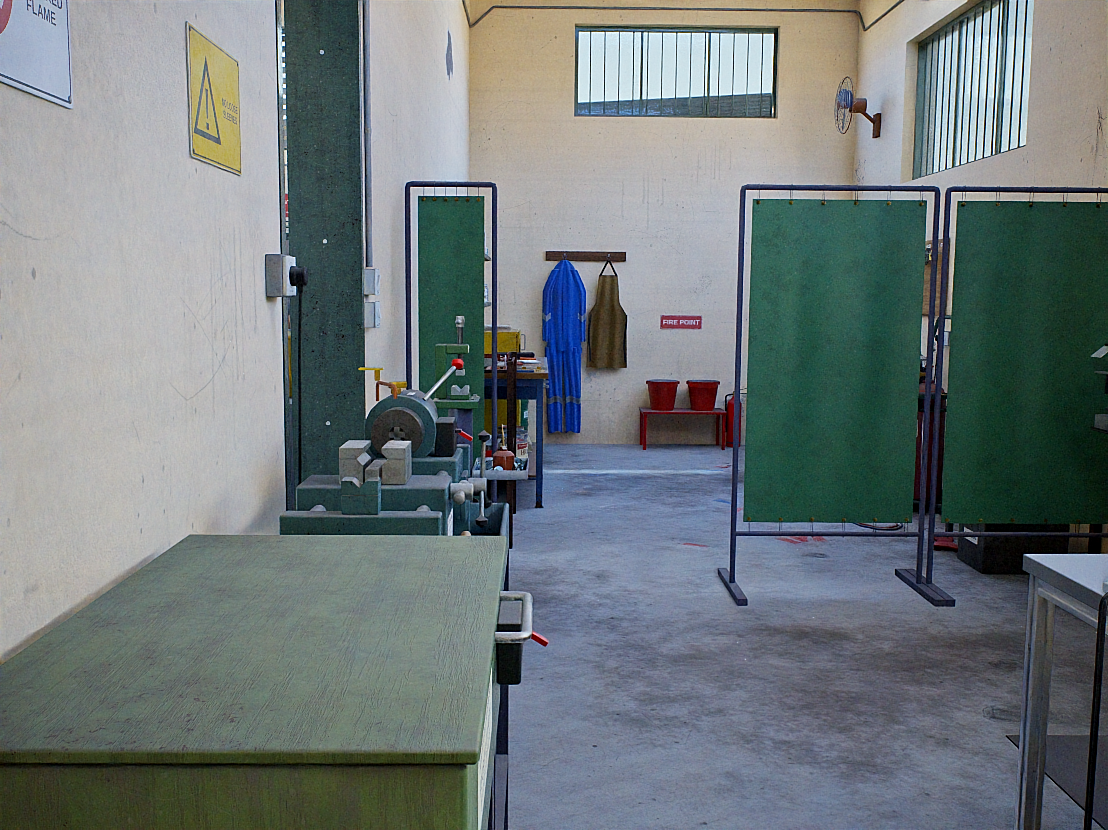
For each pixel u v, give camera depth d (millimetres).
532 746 3013
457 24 7434
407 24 4642
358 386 3508
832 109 8799
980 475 4591
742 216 4443
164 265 1650
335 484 1827
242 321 2086
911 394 4548
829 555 5253
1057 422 4570
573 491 6895
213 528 1908
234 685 998
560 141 8798
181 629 1162
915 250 4480
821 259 4483
